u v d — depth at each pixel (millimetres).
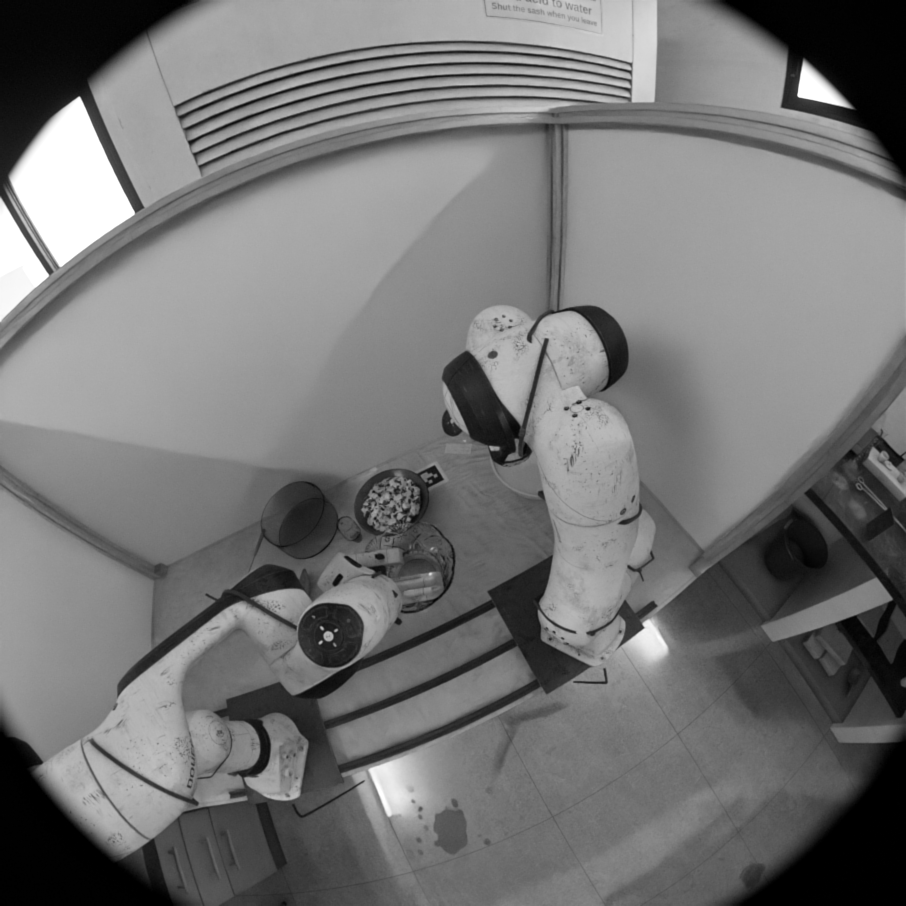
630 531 333
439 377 981
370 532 898
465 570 855
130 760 128
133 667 193
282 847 797
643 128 395
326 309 684
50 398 438
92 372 476
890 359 215
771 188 278
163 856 377
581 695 1162
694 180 382
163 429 661
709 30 522
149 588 884
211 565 948
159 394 603
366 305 722
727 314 469
